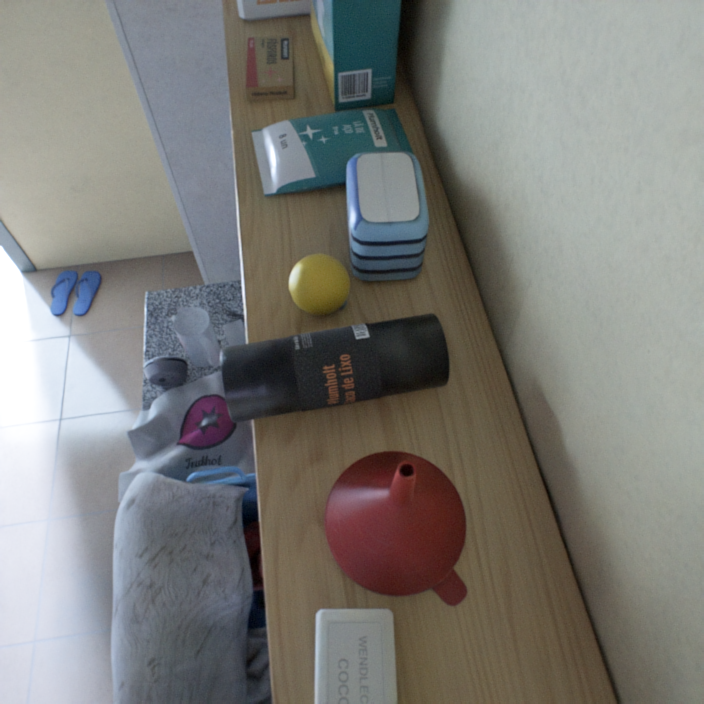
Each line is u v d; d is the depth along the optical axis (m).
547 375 0.463
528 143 0.441
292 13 0.854
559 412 0.450
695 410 0.289
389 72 0.714
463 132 0.591
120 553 0.996
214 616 1.030
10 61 1.899
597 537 0.414
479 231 0.582
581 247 0.381
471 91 0.551
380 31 0.668
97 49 1.908
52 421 2.329
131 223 2.577
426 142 0.714
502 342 0.558
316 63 0.802
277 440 0.513
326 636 0.397
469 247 0.621
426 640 0.429
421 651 0.425
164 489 1.043
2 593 1.994
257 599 1.156
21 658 1.890
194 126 1.212
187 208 1.401
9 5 1.757
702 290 0.273
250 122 0.739
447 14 0.591
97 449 2.263
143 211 2.529
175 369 1.346
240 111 0.750
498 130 0.497
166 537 1.031
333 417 0.524
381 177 0.565
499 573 0.453
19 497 2.168
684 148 0.272
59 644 1.908
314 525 0.474
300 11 0.854
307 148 0.647
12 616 1.956
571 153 0.378
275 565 0.458
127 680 0.896
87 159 2.261
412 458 0.486
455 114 0.609
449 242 0.630
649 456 0.335
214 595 1.014
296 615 0.439
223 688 1.012
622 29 0.307
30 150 2.190
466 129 0.580
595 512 0.412
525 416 0.523
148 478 1.055
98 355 2.486
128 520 1.022
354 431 0.516
